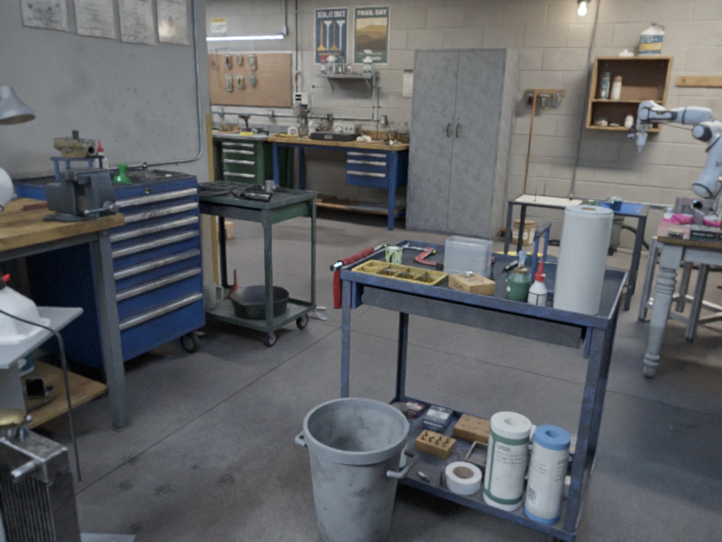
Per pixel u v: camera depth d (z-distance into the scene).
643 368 3.034
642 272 4.901
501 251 5.452
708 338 3.553
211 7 7.292
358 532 1.713
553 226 5.964
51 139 2.718
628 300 3.969
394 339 3.412
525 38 5.653
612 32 5.294
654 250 3.650
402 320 2.358
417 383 2.895
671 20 5.061
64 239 2.069
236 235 5.781
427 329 3.572
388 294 1.834
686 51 5.068
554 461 1.704
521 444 1.756
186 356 3.120
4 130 2.524
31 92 2.600
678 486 2.170
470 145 5.679
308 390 2.797
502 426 1.769
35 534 0.770
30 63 2.576
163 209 2.725
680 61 5.102
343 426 1.895
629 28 5.224
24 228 1.951
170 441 2.361
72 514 0.756
